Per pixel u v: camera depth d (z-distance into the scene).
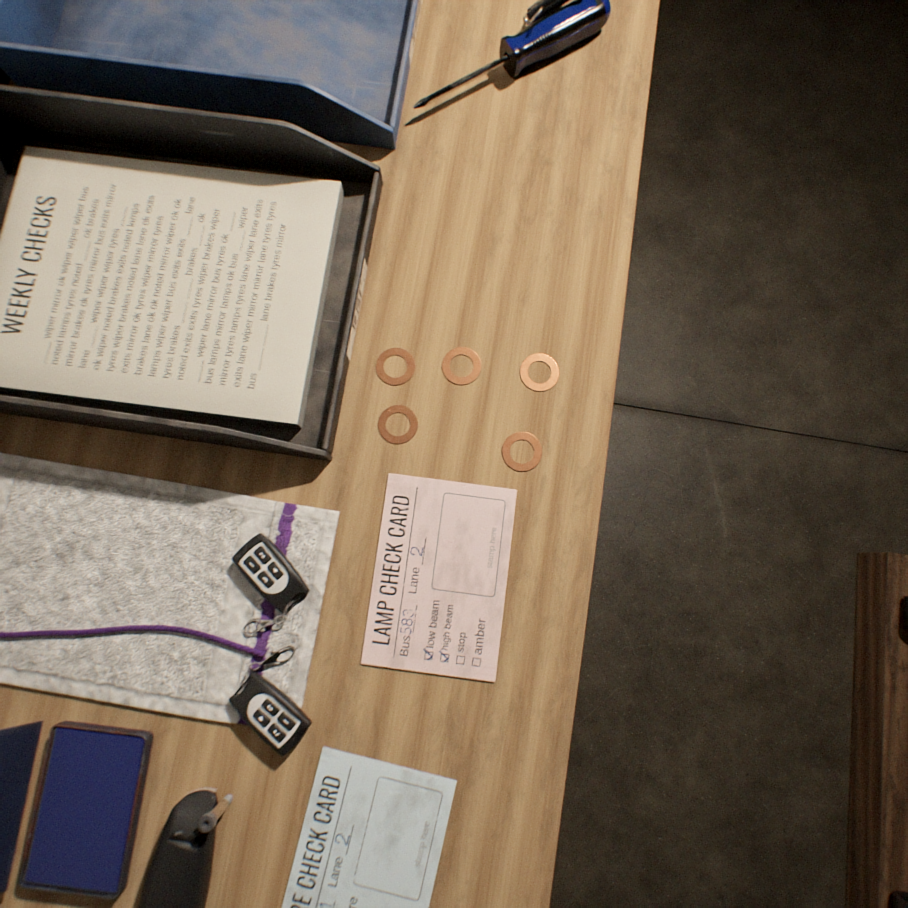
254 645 0.435
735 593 1.344
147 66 0.452
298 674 0.432
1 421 0.468
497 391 0.471
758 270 1.475
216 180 0.480
